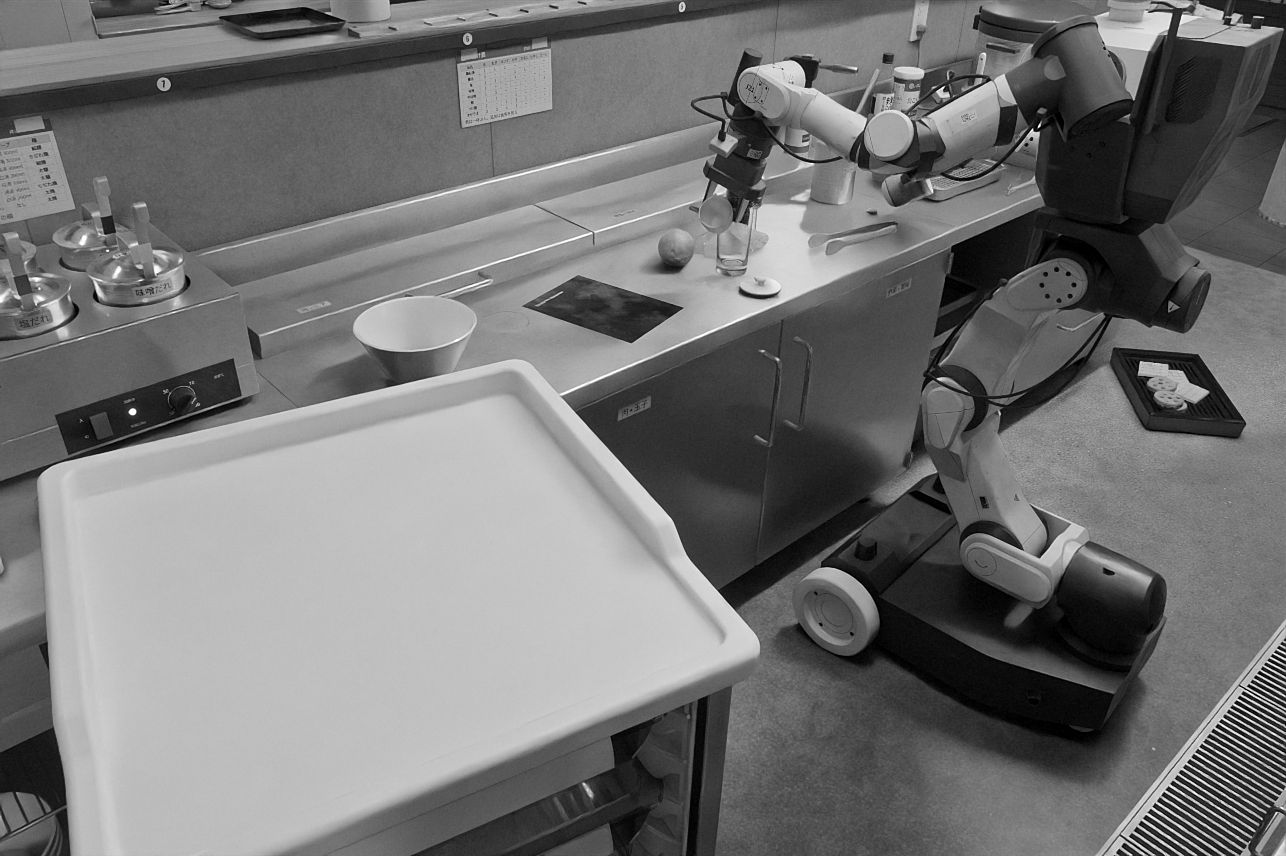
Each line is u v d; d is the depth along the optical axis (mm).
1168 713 2128
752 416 2048
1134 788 1964
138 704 811
